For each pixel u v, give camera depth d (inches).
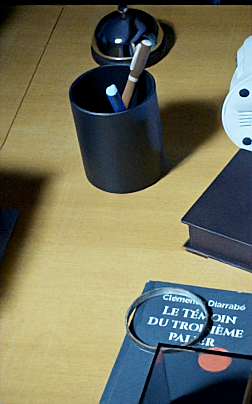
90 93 37.77
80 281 34.80
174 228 36.15
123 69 37.35
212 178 37.87
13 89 43.65
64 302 34.18
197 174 38.14
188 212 34.48
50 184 38.74
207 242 34.58
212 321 32.23
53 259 35.75
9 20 47.84
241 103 36.84
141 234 36.13
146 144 36.54
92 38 44.02
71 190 38.34
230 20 45.56
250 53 38.04
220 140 39.44
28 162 39.87
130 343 32.00
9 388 31.76
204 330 31.72
